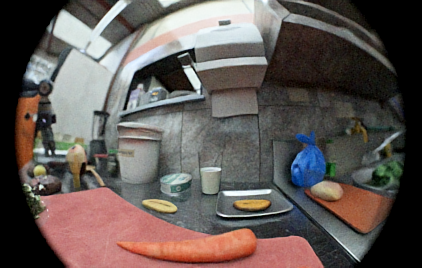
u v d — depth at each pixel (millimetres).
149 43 767
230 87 421
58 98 270
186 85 2560
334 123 308
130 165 292
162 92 625
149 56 689
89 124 594
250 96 416
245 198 241
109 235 61
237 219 156
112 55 1132
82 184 161
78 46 724
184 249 64
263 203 181
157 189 285
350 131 202
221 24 324
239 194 264
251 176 390
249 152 406
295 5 149
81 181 173
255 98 410
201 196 265
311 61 235
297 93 373
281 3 167
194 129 477
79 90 450
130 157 294
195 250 63
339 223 56
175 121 508
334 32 92
